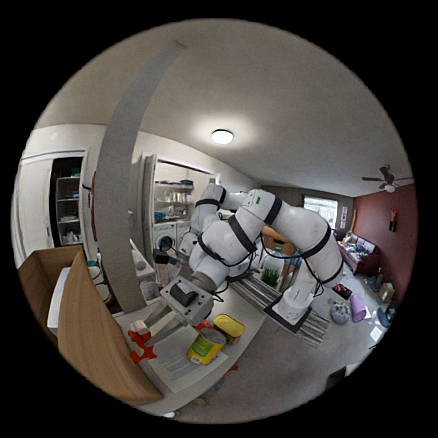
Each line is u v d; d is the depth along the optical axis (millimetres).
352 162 884
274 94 526
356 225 2337
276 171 2952
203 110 932
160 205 2829
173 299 210
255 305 414
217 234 276
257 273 851
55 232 611
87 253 895
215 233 278
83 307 67
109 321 147
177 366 137
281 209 245
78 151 571
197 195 3148
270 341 704
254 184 4872
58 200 564
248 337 261
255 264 2525
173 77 401
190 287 242
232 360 174
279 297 417
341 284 1186
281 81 342
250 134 1380
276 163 2346
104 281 291
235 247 260
